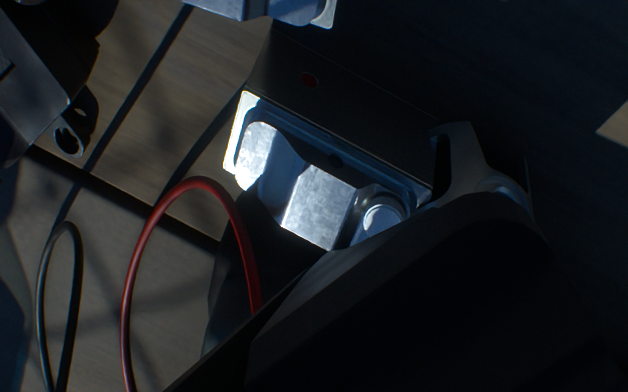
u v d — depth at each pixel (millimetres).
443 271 58
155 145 226
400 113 192
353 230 182
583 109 187
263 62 183
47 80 190
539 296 55
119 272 263
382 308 60
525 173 190
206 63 206
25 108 198
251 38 198
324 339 61
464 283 59
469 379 53
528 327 53
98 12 205
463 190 175
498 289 59
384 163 176
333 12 156
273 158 176
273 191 179
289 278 200
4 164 206
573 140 192
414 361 59
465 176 177
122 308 268
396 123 188
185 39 203
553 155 196
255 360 65
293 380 62
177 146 225
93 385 305
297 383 62
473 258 58
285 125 174
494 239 57
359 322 60
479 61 186
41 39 188
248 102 174
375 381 61
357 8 186
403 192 175
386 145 180
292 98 178
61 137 227
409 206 176
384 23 187
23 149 205
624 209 200
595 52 178
